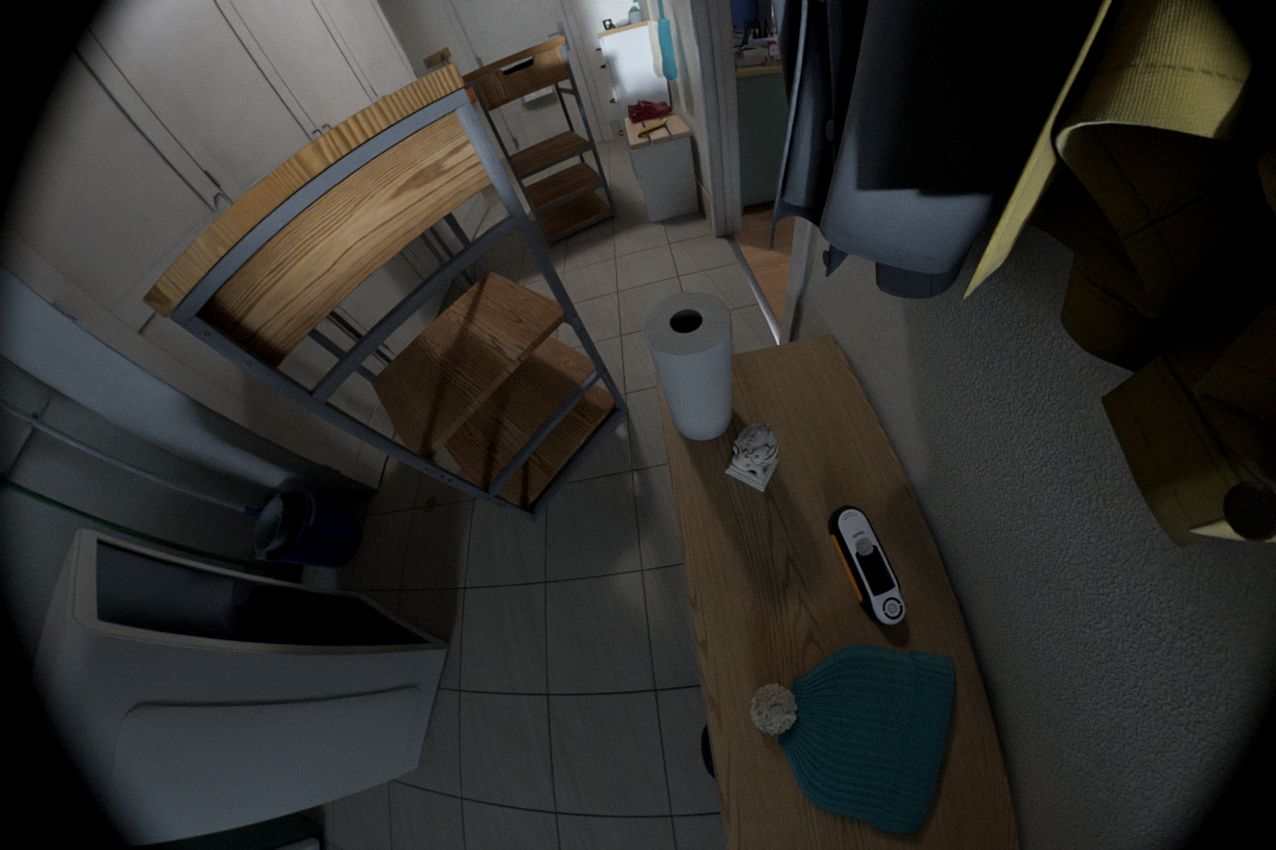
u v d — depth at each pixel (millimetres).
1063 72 91
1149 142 50
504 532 1003
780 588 418
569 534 962
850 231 233
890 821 221
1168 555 112
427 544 1029
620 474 1034
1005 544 283
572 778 615
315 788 364
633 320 1395
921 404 412
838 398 547
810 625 385
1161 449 84
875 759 265
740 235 1584
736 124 1160
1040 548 235
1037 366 224
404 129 338
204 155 542
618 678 734
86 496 402
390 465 1258
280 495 930
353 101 1164
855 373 589
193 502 784
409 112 324
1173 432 79
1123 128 54
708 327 381
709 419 498
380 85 1339
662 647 758
